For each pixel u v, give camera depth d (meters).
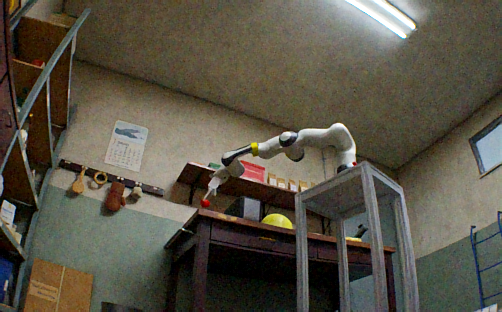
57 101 2.104
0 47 0.704
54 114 2.225
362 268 2.186
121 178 2.405
